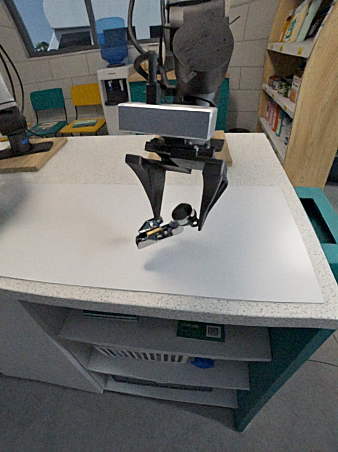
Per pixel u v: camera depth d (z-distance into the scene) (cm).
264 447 86.3
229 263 37.6
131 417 93.5
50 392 102.4
